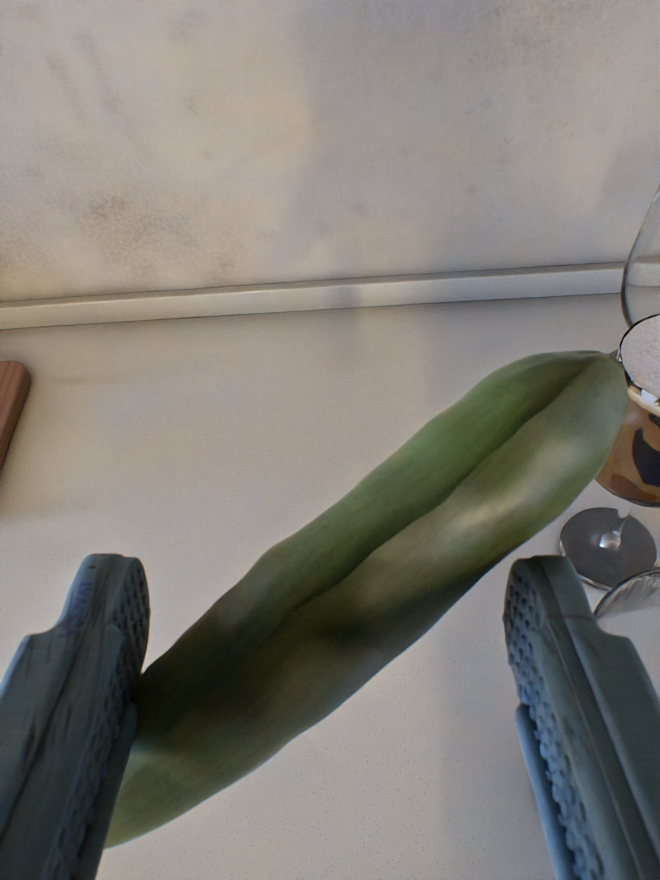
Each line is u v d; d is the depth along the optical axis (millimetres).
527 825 397
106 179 592
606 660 117
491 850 392
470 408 145
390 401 605
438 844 397
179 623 503
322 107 531
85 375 674
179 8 478
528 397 141
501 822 400
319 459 576
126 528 559
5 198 612
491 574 495
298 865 400
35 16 486
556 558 142
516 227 610
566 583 134
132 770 134
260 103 531
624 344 346
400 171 572
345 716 448
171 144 562
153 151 568
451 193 586
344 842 404
